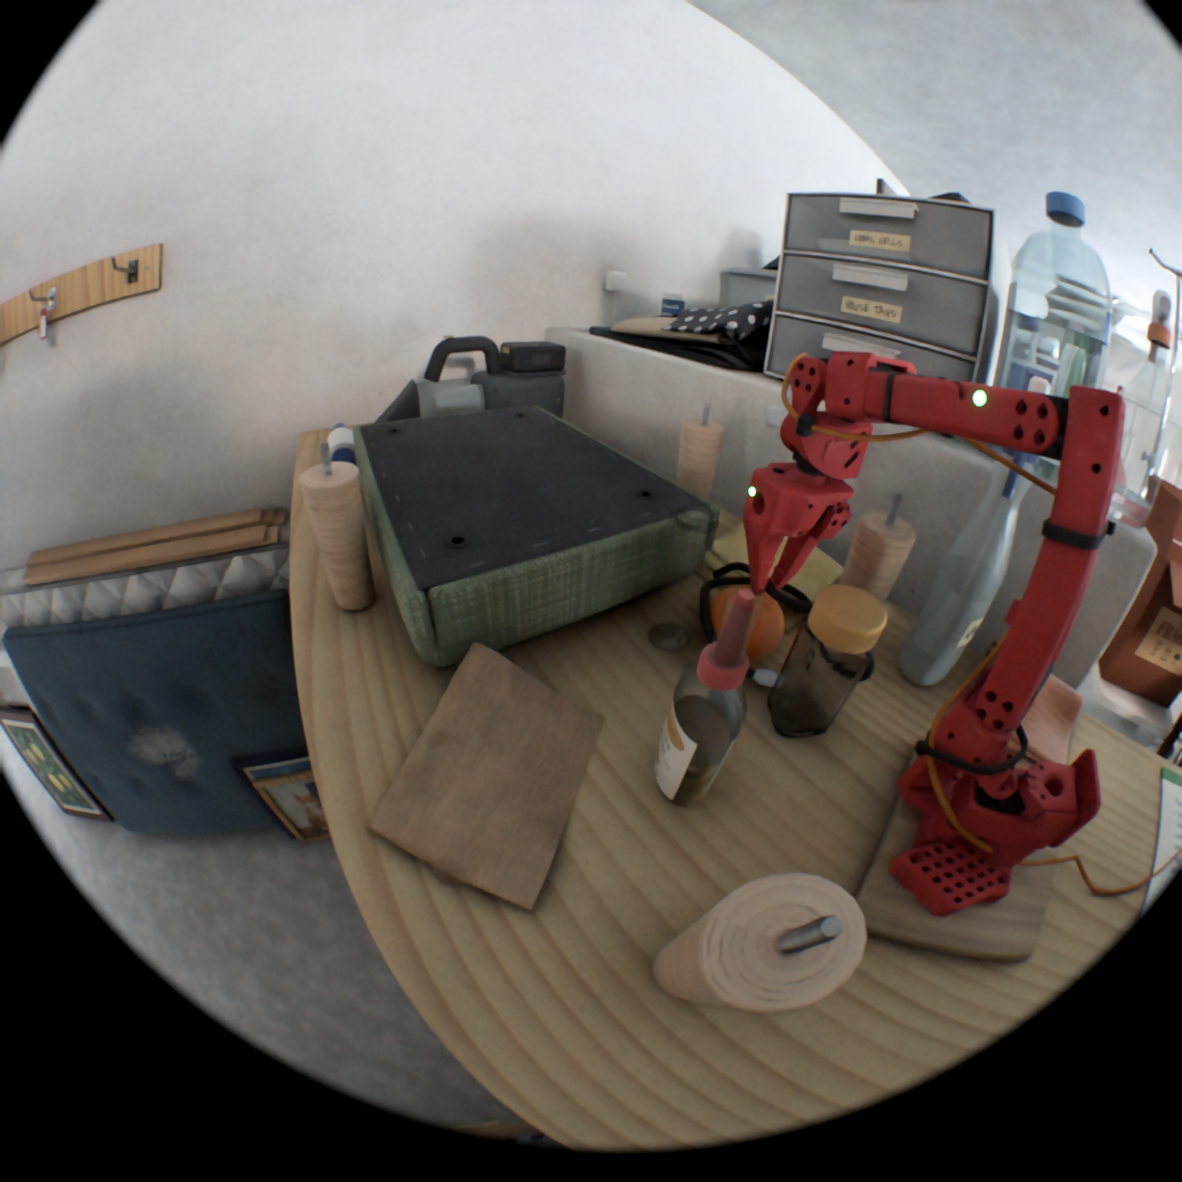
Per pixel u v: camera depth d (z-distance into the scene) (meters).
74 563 0.308
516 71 0.642
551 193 0.811
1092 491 0.090
